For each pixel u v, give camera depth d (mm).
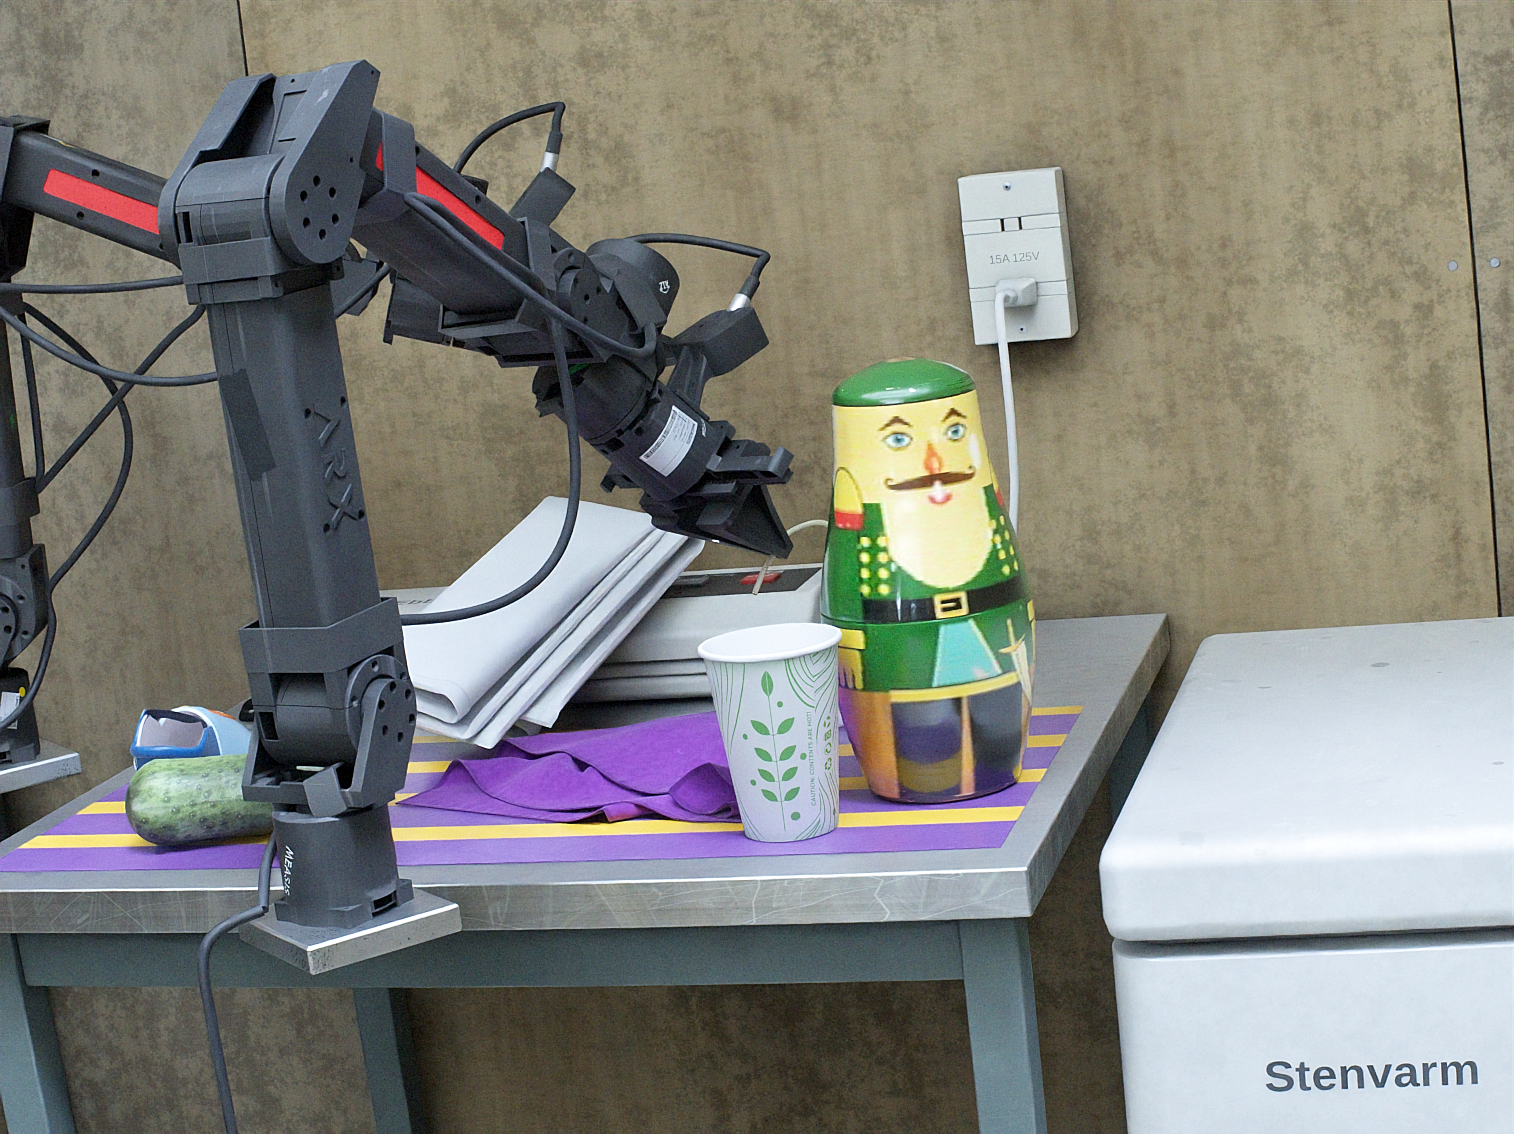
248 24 2090
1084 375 1976
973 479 1536
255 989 2255
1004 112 1954
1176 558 1984
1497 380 1900
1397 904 1404
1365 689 1700
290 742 1414
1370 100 1885
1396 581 1946
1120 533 1991
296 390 1367
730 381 2045
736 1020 2146
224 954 1594
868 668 1538
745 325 1692
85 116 2141
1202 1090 1456
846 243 2002
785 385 2035
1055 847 1503
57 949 1625
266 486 1385
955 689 1530
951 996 2095
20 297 1852
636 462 1653
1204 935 1438
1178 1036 1453
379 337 2111
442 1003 2211
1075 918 2057
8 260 1846
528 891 1500
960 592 1523
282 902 1419
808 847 1503
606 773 1657
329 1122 2262
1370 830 1413
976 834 1490
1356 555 1950
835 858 1480
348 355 2121
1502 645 1767
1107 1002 2064
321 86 1381
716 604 1871
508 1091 2211
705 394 2052
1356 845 1407
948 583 1522
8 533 1825
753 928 1502
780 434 2043
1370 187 1897
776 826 1516
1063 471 1994
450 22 2047
